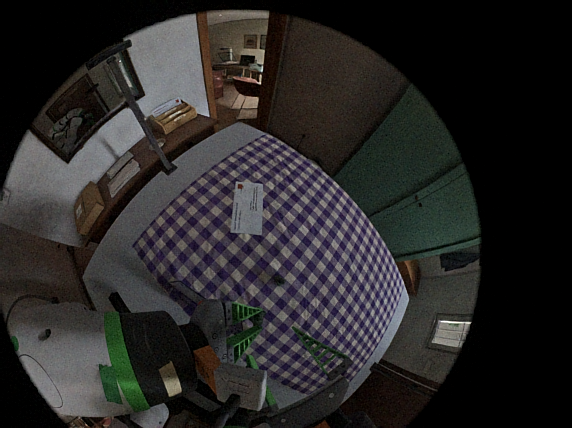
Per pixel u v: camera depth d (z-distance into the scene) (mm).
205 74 407
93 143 340
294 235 484
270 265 466
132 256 466
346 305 441
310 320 435
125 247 472
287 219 493
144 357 66
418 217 428
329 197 516
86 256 1289
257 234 480
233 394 63
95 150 389
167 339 89
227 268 463
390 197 612
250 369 76
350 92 371
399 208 577
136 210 498
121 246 472
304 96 759
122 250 470
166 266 462
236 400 57
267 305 445
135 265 461
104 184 553
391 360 625
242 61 1217
